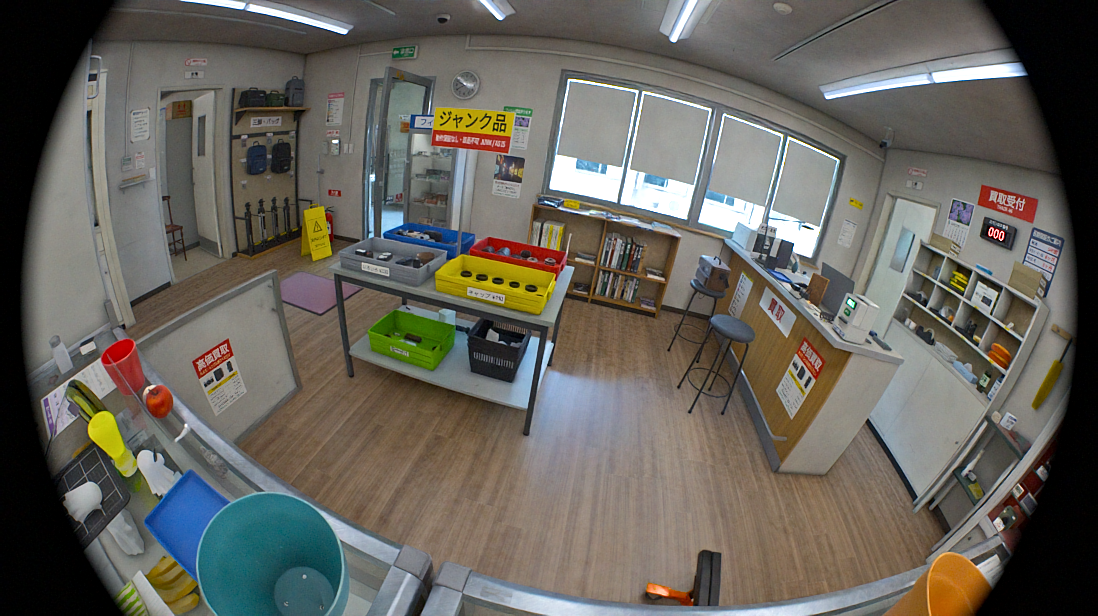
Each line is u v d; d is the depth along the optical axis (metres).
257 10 1.294
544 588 1.011
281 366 1.382
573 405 2.038
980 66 0.405
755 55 1.862
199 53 1.579
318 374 1.811
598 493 1.473
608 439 1.814
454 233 2.128
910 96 1.130
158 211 1.809
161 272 1.988
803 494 1.465
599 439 1.807
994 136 0.705
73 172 0.233
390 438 1.545
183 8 0.840
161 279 2.000
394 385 1.901
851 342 1.272
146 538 0.286
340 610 0.202
